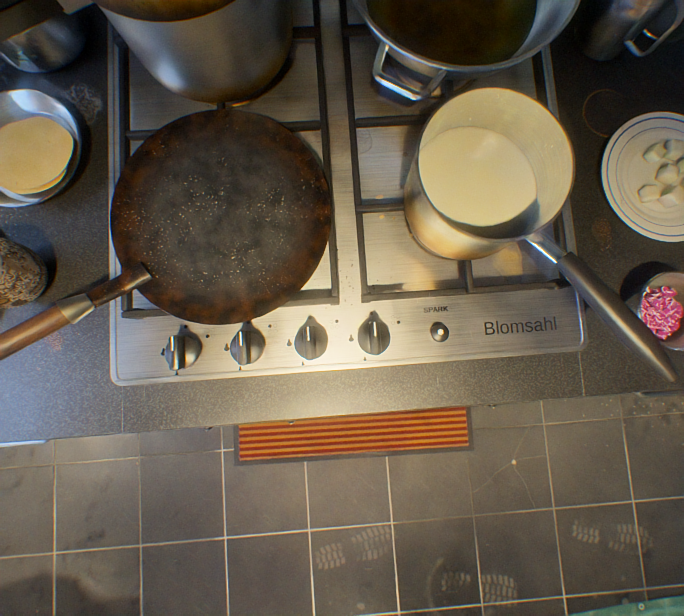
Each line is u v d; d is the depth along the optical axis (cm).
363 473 128.8
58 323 33.1
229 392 41.6
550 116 31.3
